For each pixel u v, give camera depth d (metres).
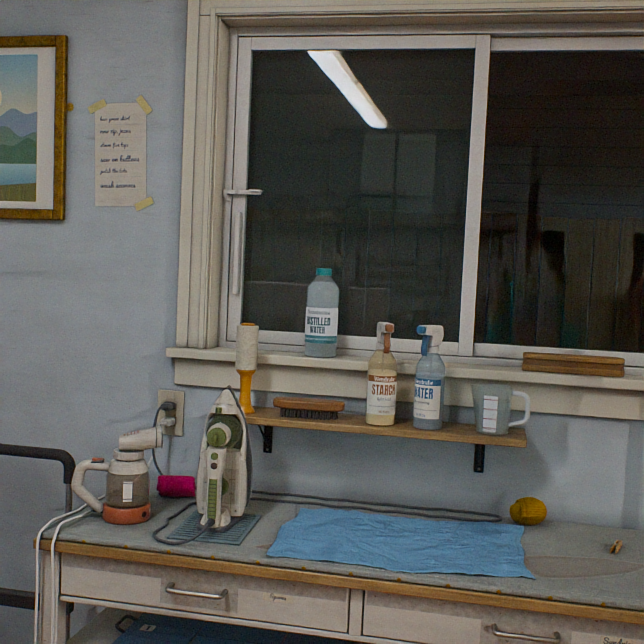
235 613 1.606
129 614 1.948
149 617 1.920
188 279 2.064
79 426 2.165
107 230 2.121
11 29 2.145
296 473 2.053
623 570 1.597
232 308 2.141
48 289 2.163
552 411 1.907
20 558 2.221
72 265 2.145
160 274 2.098
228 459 1.758
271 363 2.010
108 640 1.810
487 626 1.508
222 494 1.755
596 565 1.618
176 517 1.798
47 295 2.164
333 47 2.053
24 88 2.135
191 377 2.082
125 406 2.136
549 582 1.516
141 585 1.643
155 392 2.117
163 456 2.122
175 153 2.073
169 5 2.056
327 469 2.036
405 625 1.539
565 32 1.939
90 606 2.186
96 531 1.681
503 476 1.951
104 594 1.660
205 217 2.049
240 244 2.121
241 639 1.830
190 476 1.957
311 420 1.903
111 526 1.717
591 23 1.924
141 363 2.121
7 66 2.141
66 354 2.162
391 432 1.847
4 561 2.231
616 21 1.906
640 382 1.839
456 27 1.986
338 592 1.562
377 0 1.939
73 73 2.117
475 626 1.513
